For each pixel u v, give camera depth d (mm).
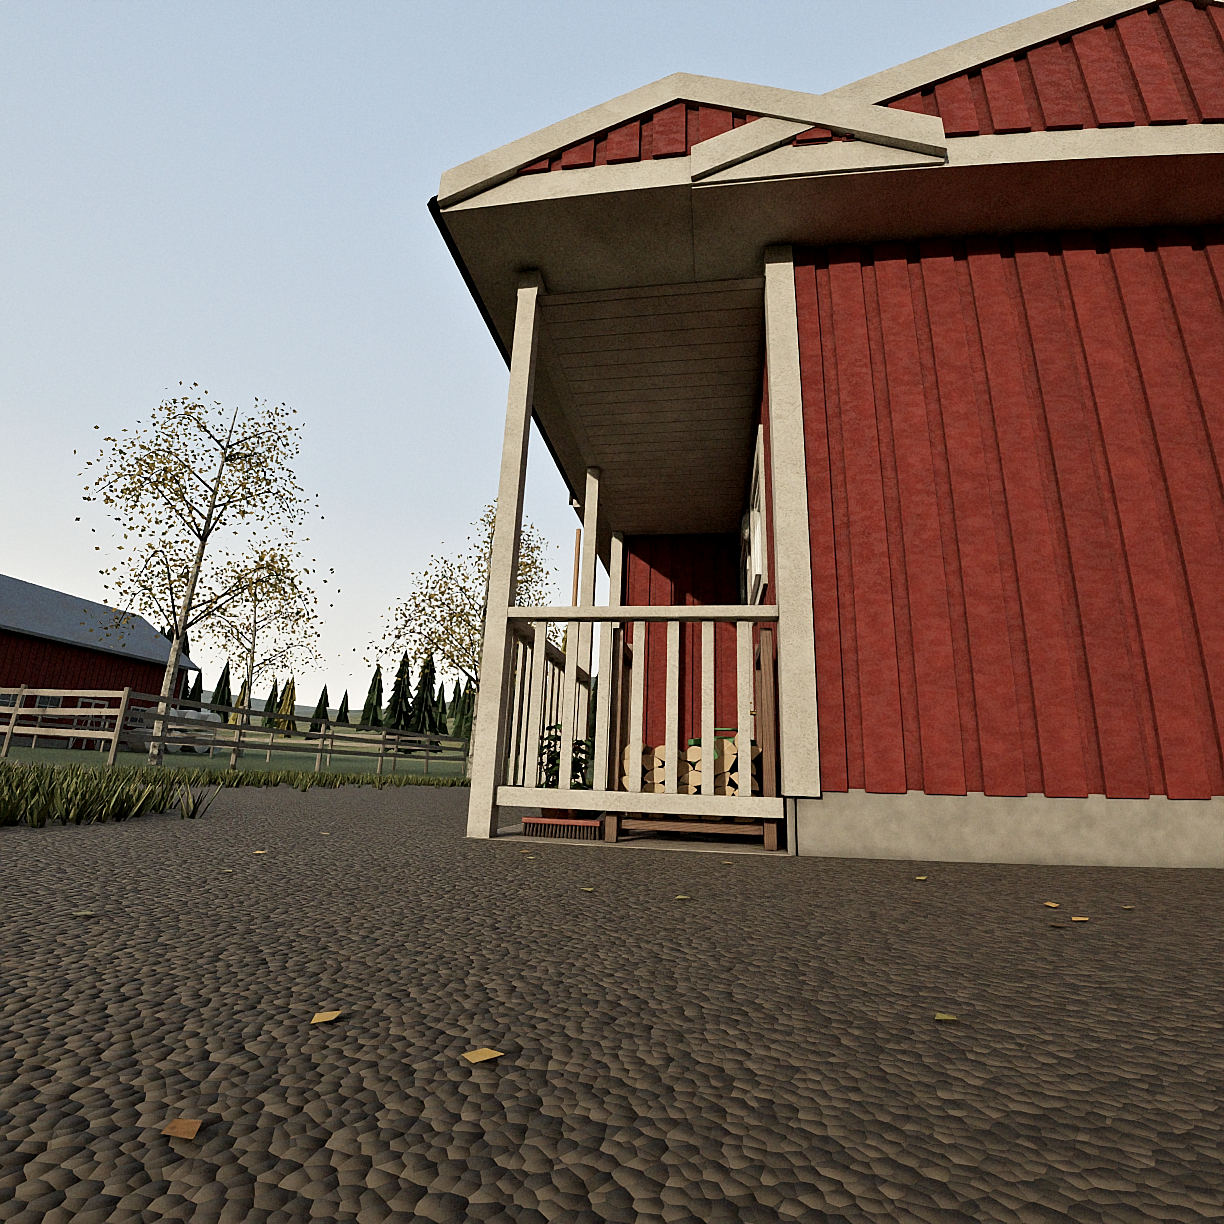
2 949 718
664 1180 375
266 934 879
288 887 1219
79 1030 527
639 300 2893
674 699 2331
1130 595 2154
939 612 2227
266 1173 359
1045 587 2191
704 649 2363
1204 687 2038
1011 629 2190
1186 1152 397
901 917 1162
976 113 2372
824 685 2223
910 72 2428
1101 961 871
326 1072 491
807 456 2464
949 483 2363
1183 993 726
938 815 2064
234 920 943
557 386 3594
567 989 720
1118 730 2031
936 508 2328
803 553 2341
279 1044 535
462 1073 504
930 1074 524
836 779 2134
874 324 2596
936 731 2124
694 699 5322
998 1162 395
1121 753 2012
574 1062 534
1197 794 1942
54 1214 305
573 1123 437
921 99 2407
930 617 2227
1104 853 1954
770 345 2600
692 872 1658
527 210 2625
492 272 2973
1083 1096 481
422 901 1162
